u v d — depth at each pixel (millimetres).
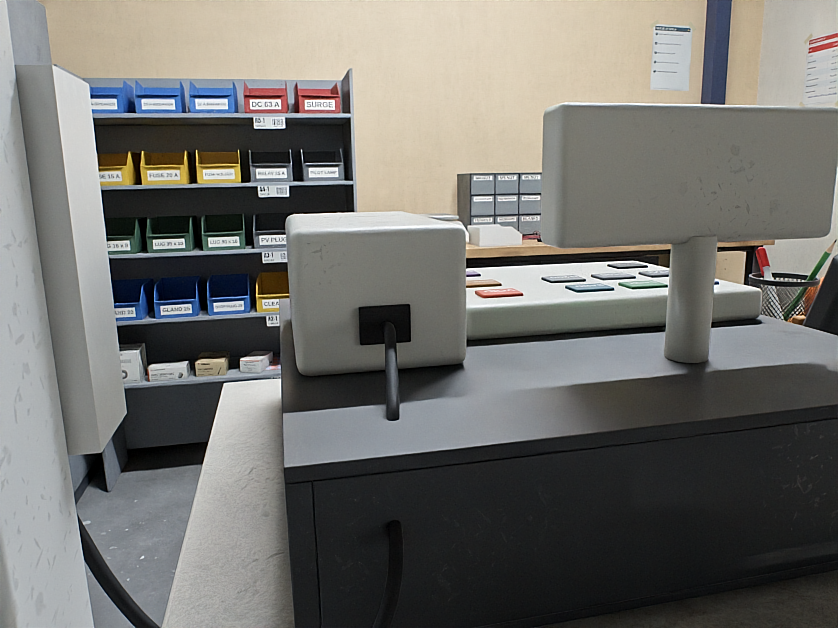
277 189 2314
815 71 2784
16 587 170
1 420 168
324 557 282
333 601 287
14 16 1999
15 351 180
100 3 2432
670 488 317
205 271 2596
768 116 388
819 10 2740
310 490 274
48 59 2294
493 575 304
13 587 168
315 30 2625
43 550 190
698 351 406
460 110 2824
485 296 496
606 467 306
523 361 419
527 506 300
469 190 2666
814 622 322
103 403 229
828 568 353
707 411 324
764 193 399
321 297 379
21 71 194
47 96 197
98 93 2339
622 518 314
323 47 2645
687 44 3000
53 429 205
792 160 398
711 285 400
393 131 2778
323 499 276
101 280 236
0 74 180
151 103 2176
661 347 447
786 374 382
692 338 405
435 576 297
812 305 610
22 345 185
